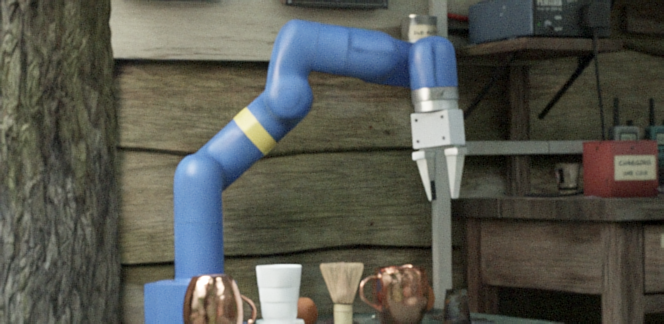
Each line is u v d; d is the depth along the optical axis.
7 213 2.066
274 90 2.734
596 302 3.383
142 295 2.937
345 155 3.130
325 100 3.104
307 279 3.087
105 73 2.101
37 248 2.045
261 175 3.046
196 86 2.987
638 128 3.198
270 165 3.057
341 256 3.123
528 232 3.019
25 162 2.047
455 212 3.181
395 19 3.121
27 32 2.047
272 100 2.735
